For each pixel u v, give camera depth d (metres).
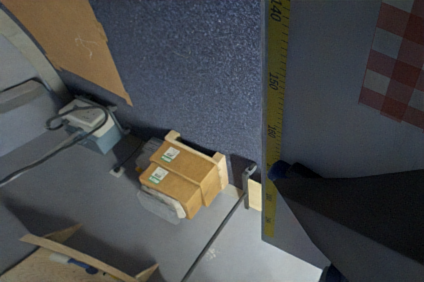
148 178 2.439
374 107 0.401
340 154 0.490
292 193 0.083
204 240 2.667
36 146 2.761
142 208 2.684
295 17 0.355
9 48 2.411
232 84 2.008
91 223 2.538
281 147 0.531
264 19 0.373
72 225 2.506
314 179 0.084
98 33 2.132
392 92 0.376
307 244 0.757
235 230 2.761
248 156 2.516
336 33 0.351
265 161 0.576
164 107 2.459
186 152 2.591
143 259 2.490
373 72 0.366
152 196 2.422
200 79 2.083
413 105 0.378
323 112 0.441
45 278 2.306
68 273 2.334
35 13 2.211
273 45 0.391
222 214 2.807
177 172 2.492
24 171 2.383
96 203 2.621
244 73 1.905
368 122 0.424
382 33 0.330
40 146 2.767
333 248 0.076
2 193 2.551
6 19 2.330
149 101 2.478
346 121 0.437
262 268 2.653
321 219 0.067
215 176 2.663
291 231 0.739
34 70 2.571
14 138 2.685
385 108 0.396
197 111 2.339
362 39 0.344
